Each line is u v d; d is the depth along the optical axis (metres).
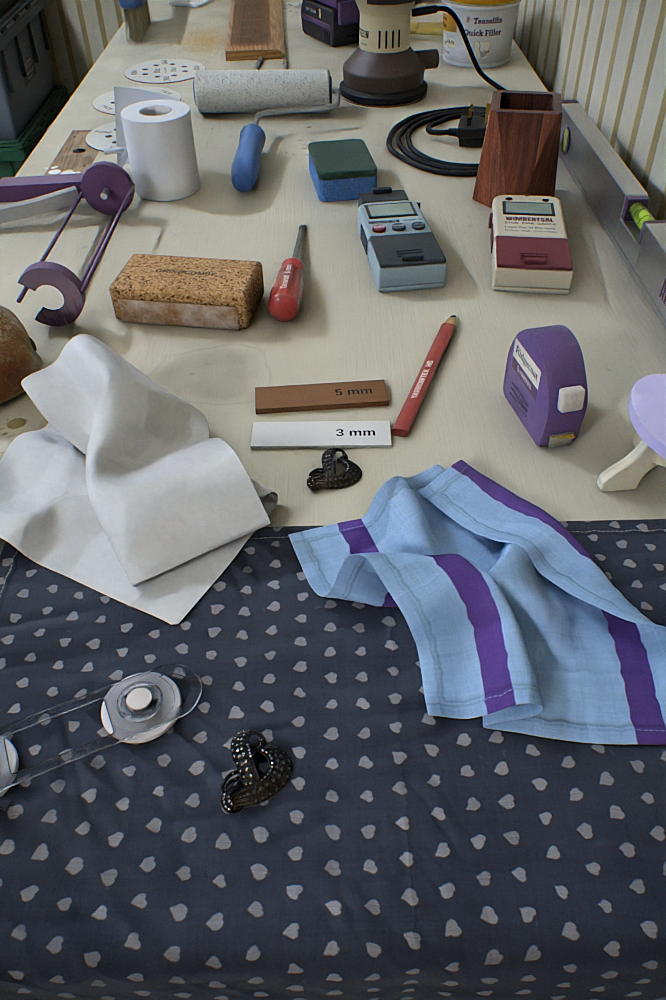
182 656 0.434
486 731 0.398
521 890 0.341
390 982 0.338
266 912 0.336
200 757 0.391
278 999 0.348
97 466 0.485
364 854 0.354
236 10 1.440
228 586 0.470
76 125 1.056
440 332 0.659
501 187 0.817
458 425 0.579
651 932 0.328
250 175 0.865
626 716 0.401
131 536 0.466
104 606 0.460
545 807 0.369
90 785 0.381
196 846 0.359
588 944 0.326
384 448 0.561
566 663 0.423
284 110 1.005
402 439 0.568
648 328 0.670
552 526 0.480
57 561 0.484
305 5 1.333
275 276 0.746
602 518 0.507
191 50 1.307
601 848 0.355
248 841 0.360
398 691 0.416
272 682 0.421
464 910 0.334
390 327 0.678
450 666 0.423
